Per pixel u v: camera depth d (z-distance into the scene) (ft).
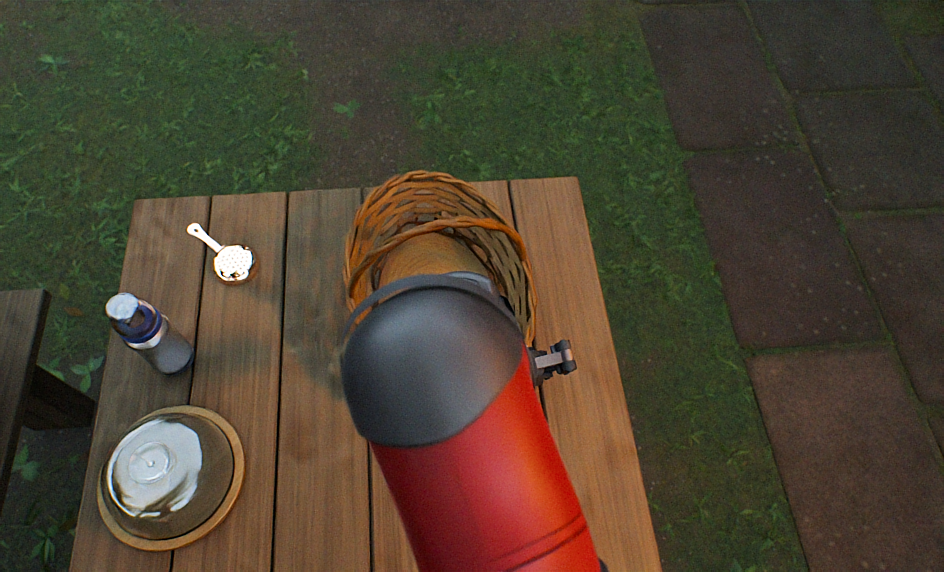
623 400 3.256
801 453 5.626
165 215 3.636
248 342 3.303
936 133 7.492
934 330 6.264
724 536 5.280
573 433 3.163
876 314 6.333
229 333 3.321
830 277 6.497
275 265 3.520
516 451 0.951
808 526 5.337
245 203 3.700
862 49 8.106
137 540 2.812
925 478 5.579
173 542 2.815
